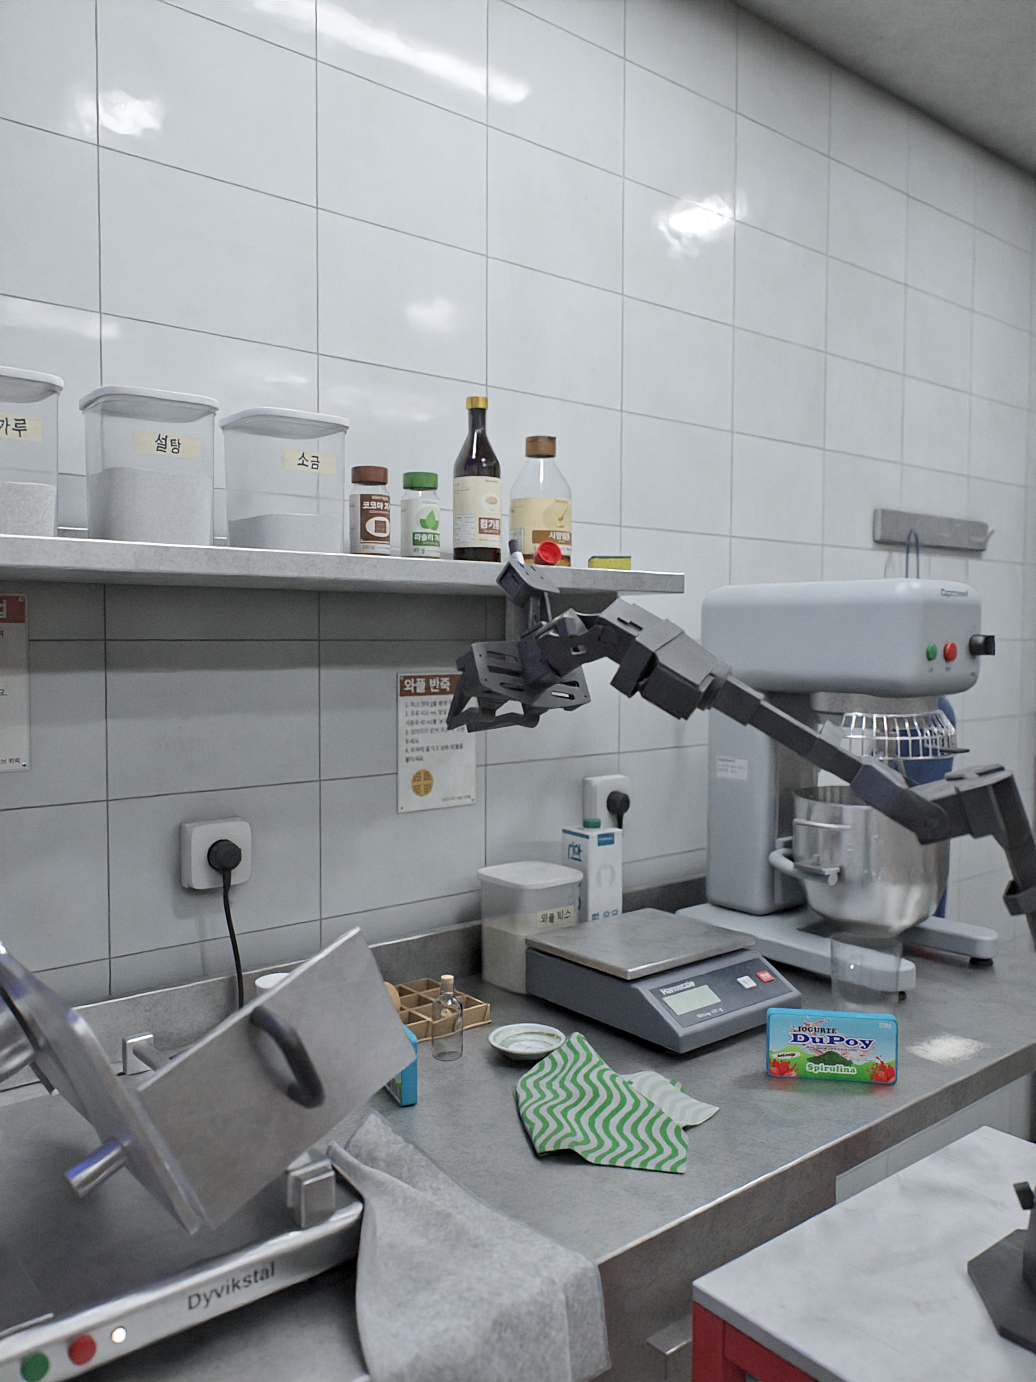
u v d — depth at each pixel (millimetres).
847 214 2299
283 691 1504
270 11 1453
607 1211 996
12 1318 732
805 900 1763
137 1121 745
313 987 819
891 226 2405
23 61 1261
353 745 1579
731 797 1873
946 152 2537
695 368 2015
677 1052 1367
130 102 1340
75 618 1323
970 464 2662
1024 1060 1399
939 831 843
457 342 1669
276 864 1508
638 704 1953
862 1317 858
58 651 1311
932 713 1670
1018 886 870
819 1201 1140
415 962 1615
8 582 1273
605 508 1882
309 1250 852
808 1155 1106
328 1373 776
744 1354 865
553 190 1779
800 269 2204
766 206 2127
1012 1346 824
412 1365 791
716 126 2026
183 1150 758
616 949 1487
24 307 1272
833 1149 1131
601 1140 1130
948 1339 832
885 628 1603
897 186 2414
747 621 1799
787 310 2182
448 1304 849
